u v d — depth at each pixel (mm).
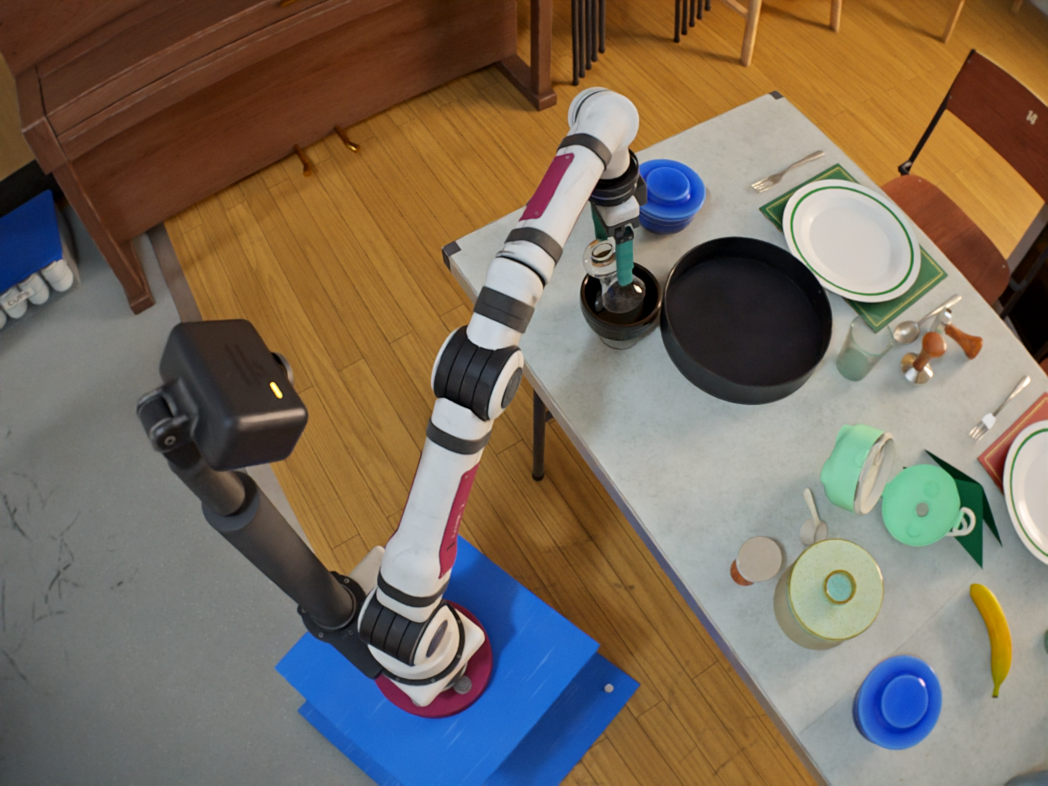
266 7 1647
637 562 1809
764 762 1569
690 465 1132
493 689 1080
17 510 1847
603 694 1647
